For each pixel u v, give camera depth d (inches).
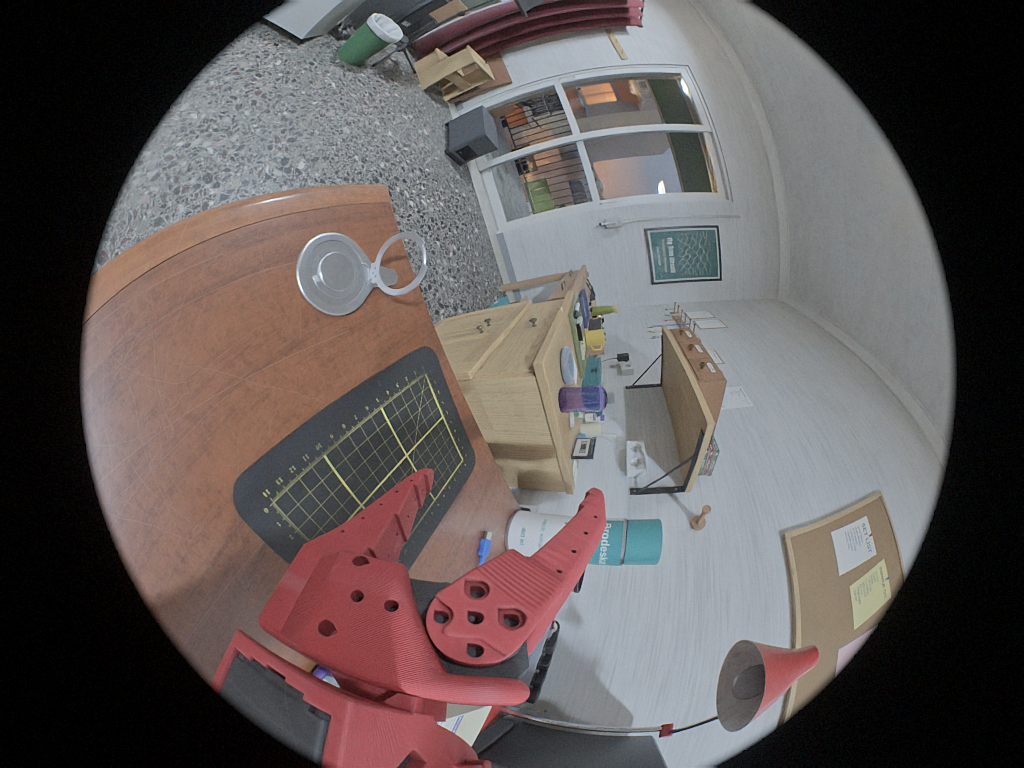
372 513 2.76
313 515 3.41
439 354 8.14
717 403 23.16
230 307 2.25
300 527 3.04
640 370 47.60
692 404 22.59
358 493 4.61
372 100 24.72
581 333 36.24
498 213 78.83
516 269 86.54
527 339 27.66
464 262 61.64
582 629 14.29
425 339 7.53
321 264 3.99
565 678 10.00
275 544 2.39
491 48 32.28
